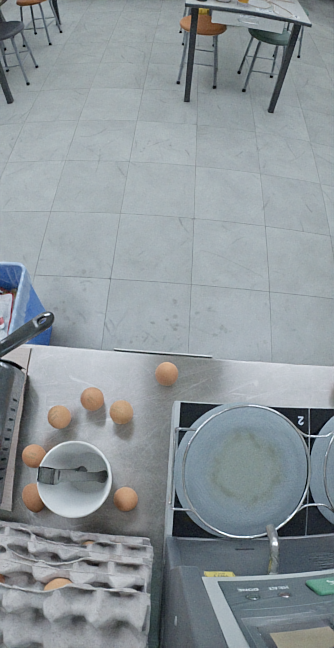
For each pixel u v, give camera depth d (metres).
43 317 0.531
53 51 2.358
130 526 0.602
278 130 2.076
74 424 0.657
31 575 0.392
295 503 0.537
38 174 1.886
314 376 0.702
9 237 1.746
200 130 2.034
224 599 0.211
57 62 2.292
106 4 2.716
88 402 0.617
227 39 2.480
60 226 1.772
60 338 1.586
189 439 0.567
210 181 1.897
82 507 0.512
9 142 1.976
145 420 0.665
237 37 2.506
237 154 1.978
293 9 1.452
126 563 0.430
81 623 0.334
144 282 1.684
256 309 1.662
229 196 1.867
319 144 2.059
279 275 1.724
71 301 1.643
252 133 2.049
